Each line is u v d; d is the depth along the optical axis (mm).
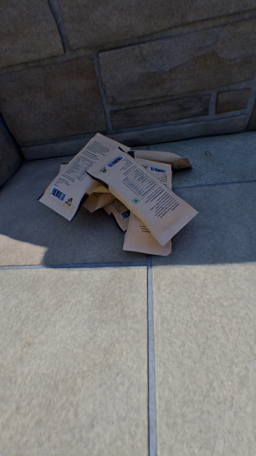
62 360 234
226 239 311
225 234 318
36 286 311
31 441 191
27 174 587
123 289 283
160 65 445
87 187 327
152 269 298
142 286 281
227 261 285
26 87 498
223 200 372
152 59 439
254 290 251
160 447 174
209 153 495
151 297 270
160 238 285
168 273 288
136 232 306
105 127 555
